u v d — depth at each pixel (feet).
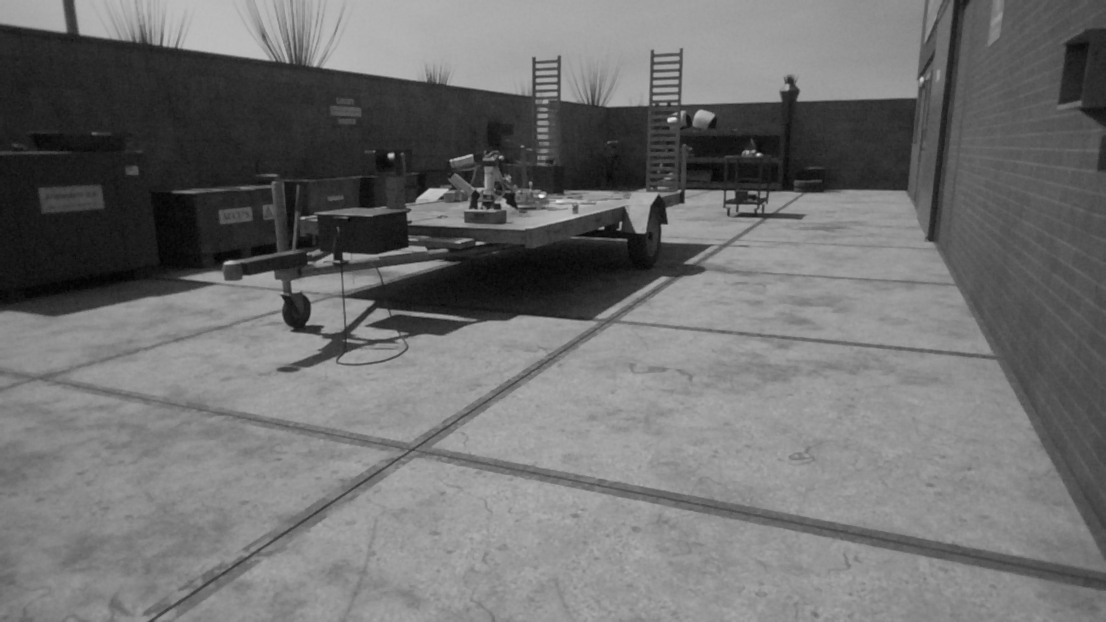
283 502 6.861
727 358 11.395
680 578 5.616
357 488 7.133
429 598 5.388
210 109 24.316
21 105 18.974
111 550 6.060
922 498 6.857
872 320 13.788
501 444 8.163
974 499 6.832
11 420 8.983
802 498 6.873
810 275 18.566
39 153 15.978
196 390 10.052
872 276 18.369
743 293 16.372
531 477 7.345
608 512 6.634
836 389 9.921
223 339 12.724
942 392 9.774
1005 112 13.495
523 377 10.561
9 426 8.789
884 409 9.162
